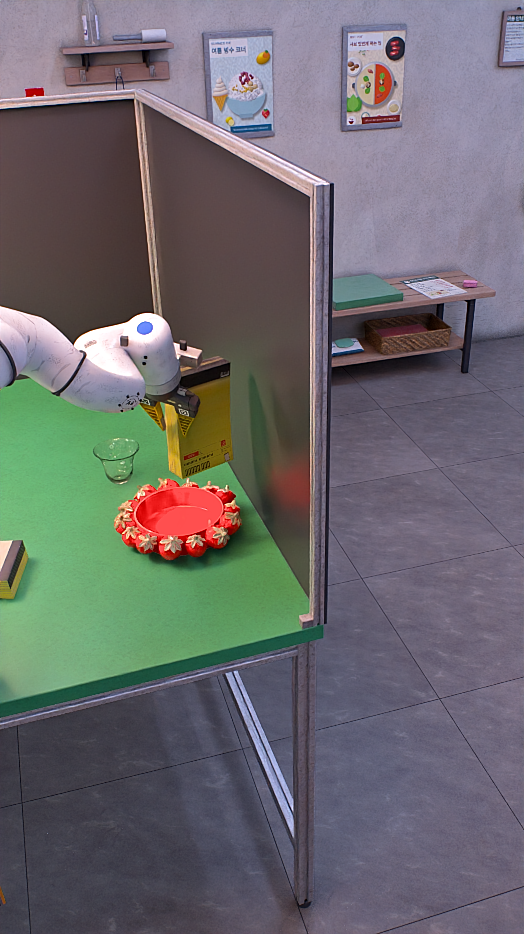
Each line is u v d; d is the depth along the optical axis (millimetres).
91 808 2138
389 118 3979
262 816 2105
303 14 3648
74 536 1697
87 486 1863
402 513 3269
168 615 1478
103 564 1613
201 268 1830
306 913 1878
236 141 1361
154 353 1281
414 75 3918
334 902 1899
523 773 2192
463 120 4095
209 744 2310
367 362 4540
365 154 4041
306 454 1365
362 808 2116
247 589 1535
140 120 2126
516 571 2934
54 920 1878
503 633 2662
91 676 1353
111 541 1678
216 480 1869
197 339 2005
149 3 3457
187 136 1731
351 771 2217
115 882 1957
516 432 3812
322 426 1244
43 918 1883
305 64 3756
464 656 2578
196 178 1724
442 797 2137
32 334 1127
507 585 2869
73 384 1182
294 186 1133
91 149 2138
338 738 2316
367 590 2869
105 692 1378
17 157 2091
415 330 4404
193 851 2024
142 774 2228
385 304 4045
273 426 1519
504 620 2715
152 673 1376
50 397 2268
